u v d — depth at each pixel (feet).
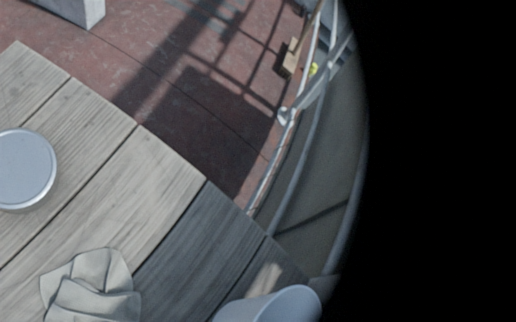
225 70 3.816
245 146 3.329
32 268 1.023
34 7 5.081
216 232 0.910
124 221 1.017
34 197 1.010
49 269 1.009
